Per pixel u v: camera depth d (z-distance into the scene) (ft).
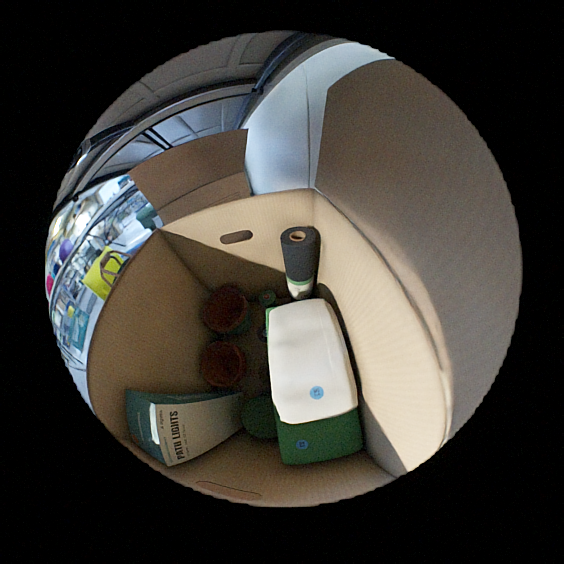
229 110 0.934
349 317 0.602
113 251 1.193
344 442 0.301
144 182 0.844
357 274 0.478
